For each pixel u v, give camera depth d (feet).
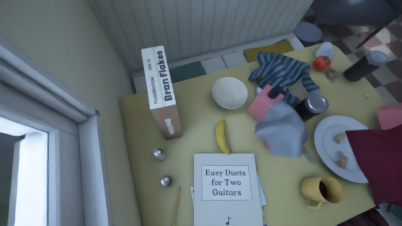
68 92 1.176
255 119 2.304
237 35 3.887
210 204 1.831
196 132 2.206
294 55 2.788
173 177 1.977
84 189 1.258
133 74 3.779
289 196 1.929
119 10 2.547
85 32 1.870
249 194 1.880
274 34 4.307
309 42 5.137
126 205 1.567
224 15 3.268
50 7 1.281
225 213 1.803
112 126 1.822
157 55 1.497
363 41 5.995
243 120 2.293
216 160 2.008
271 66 2.423
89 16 2.196
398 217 2.661
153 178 1.967
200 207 1.817
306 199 1.921
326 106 1.898
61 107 1.205
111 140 1.678
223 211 1.810
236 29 3.707
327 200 1.771
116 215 1.324
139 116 2.275
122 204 1.489
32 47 0.952
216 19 3.289
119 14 2.598
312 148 2.162
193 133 2.200
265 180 1.991
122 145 1.958
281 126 1.721
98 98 1.672
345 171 2.008
